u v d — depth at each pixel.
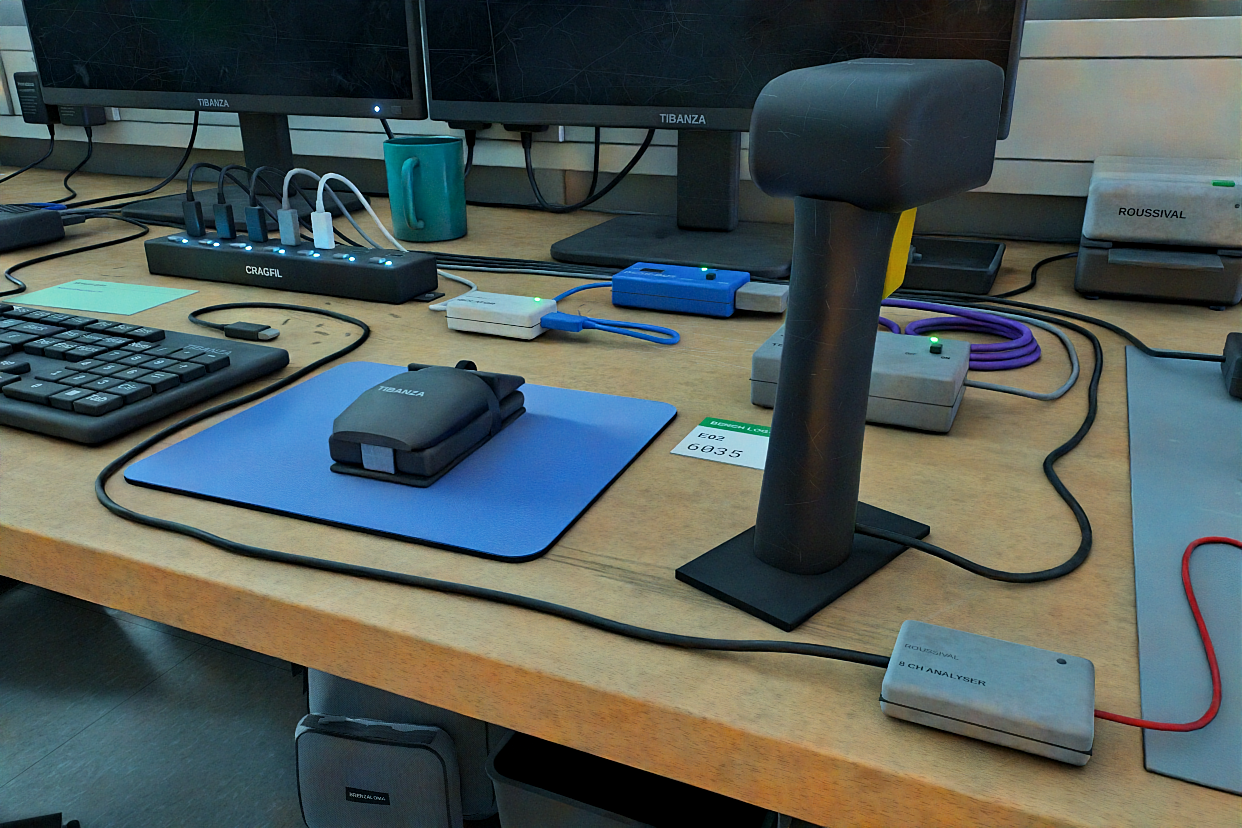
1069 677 0.312
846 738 0.310
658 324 0.731
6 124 1.478
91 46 1.145
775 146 0.358
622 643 0.358
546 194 1.201
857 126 0.334
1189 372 0.614
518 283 0.849
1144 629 0.361
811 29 0.815
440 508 0.451
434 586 0.391
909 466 0.496
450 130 1.160
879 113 0.329
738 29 0.839
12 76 1.439
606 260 0.891
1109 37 0.868
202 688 1.534
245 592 0.396
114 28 1.122
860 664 0.345
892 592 0.388
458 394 0.495
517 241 1.010
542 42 0.915
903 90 0.327
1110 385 0.601
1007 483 0.477
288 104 1.059
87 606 1.754
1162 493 0.461
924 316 0.742
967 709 0.303
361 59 1.002
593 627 0.368
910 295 0.785
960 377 0.539
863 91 0.336
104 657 1.613
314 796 1.177
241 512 0.458
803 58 0.825
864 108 0.333
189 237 0.892
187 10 1.071
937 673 0.314
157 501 0.469
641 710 0.331
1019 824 0.286
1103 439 0.525
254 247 0.851
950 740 0.309
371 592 0.392
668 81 0.878
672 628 0.367
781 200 1.088
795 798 0.316
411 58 0.978
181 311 0.776
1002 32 0.759
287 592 0.393
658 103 0.889
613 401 0.575
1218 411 0.555
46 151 1.539
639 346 0.682
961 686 0.308
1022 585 0.392
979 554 0.415
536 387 0.599
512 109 0.951
